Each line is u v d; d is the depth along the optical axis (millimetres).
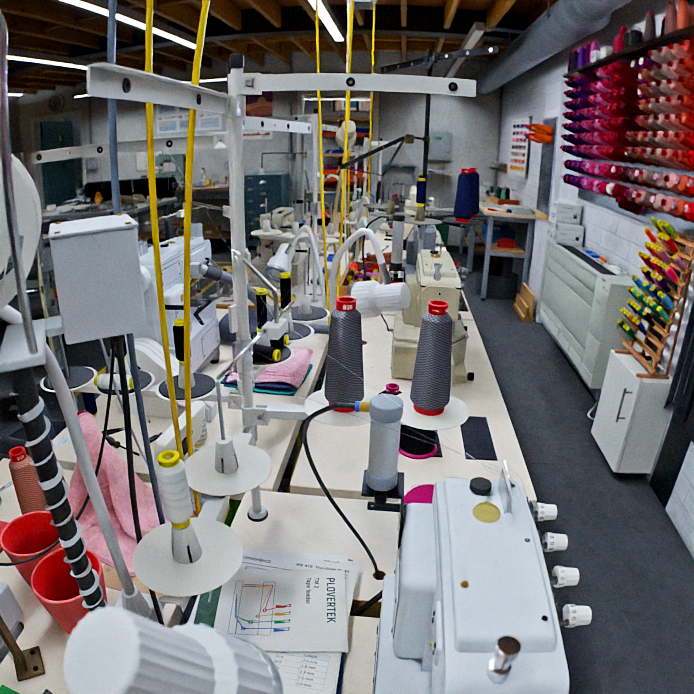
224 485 649
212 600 675
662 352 2144
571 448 2469
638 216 2363
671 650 1319
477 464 1046
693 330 1776
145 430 566
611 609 1518
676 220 1970
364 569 776
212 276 1345
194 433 876
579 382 3187
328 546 823
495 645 317
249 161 6700
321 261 2669
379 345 1643
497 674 320
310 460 629
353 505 923
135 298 420
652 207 2047
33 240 343
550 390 3075
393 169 6560
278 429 1162
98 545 775
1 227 327
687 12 1465
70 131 7583
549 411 2827
